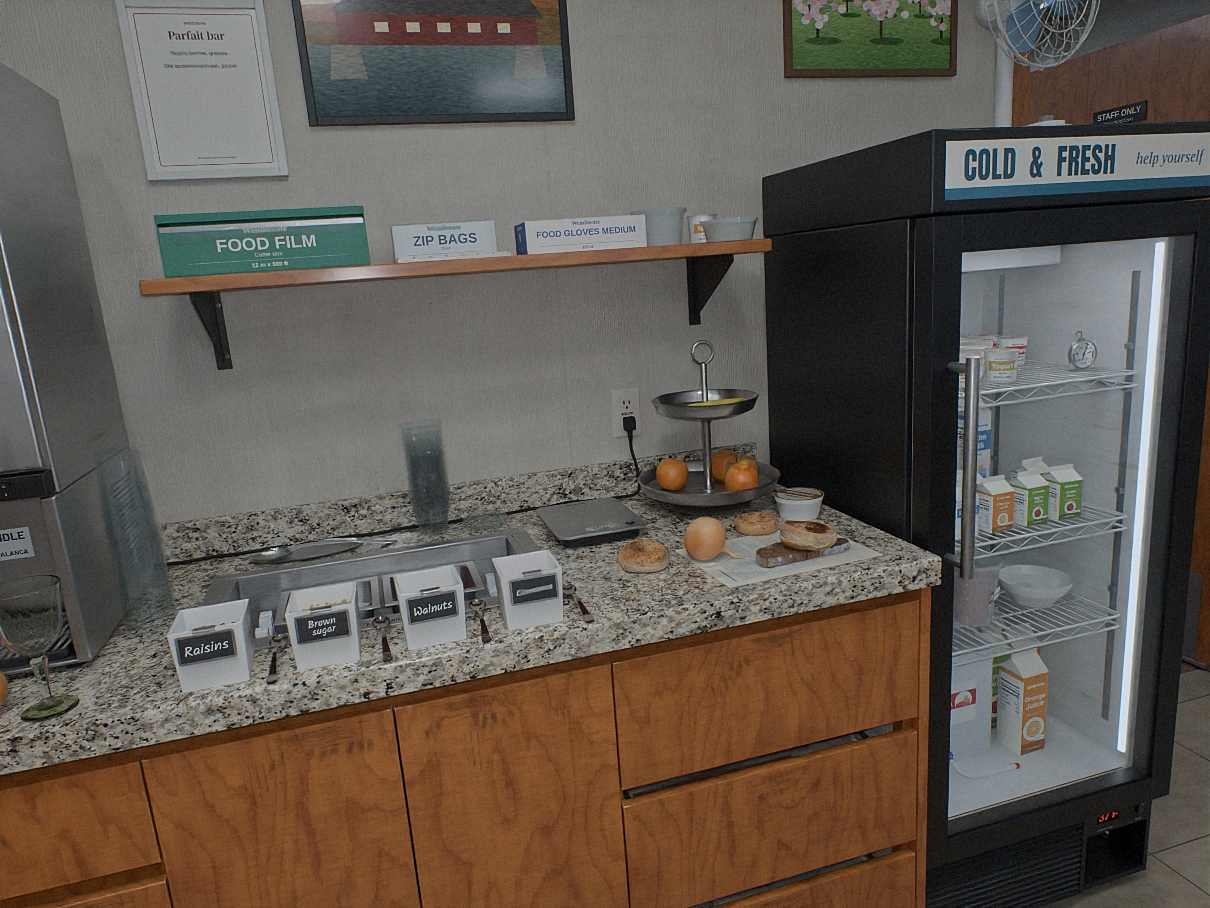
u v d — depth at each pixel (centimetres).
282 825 115.2
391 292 168.2
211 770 110.9
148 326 156.7
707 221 174.0
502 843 125.8
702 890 138.6
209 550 165.7
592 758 127.5
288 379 165.8
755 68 181.1
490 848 125.4
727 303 190.0
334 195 161.7
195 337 159.4
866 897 149.6
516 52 165.4
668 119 177.8
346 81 157.6
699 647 129.2
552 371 181.2
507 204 171.5
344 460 172.0
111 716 104.1
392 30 158.2
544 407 182.2
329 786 116.1
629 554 141.0
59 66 144.9
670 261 184.1
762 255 190.2
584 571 142.6
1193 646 269.9
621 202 178.3
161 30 147.4
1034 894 171.4
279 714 109.8
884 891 150.6
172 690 109.8
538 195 173.0
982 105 199.1
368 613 143.3
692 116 179.2
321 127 158.7
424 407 174.7
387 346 170.1
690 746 132.3
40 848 106.4
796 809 141.0
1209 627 264.4
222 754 110.9
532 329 178.1
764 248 163.1
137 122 148.5
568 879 130.5
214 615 116.0
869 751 143.2
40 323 116.1
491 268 148.6
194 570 158.8
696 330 189.1
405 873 122.1
